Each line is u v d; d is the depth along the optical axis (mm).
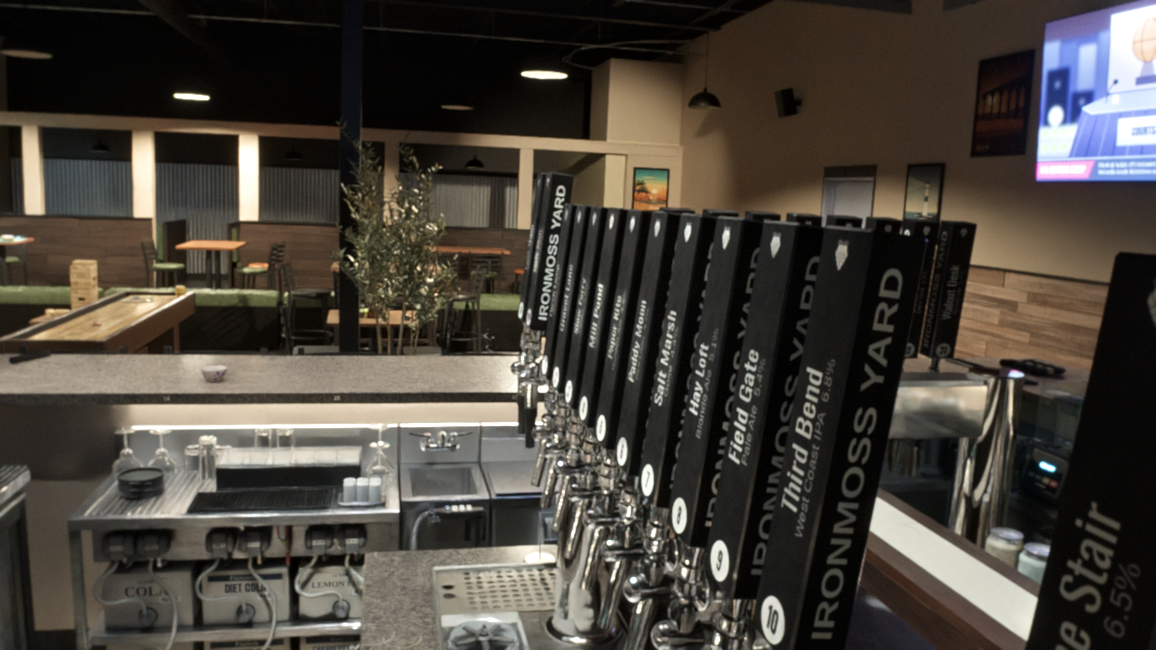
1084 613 322
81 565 2712
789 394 612
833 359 527
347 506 2903
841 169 8721
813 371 549
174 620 2828
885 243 504
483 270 9057
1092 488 326
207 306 9292
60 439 3134
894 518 1420
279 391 3196
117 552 2764
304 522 2829
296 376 3461
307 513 2830
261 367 3600
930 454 3664
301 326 9531
